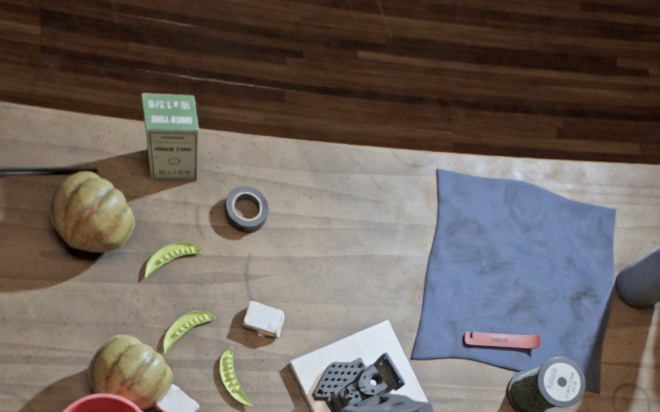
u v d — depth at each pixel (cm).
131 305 89.9
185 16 195.3
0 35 182.4
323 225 98.4
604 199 110.0
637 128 223.4
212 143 96.9
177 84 191.0
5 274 87.2
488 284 102.6
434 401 97.1
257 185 97.3
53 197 84.1
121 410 80.7
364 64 205.7
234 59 196.4
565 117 218.3
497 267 103.5
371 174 101.7
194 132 84.6
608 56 225.9
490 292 102.4
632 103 224.7
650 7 232.9
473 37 216.0
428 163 104.3
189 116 84.4
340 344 94.0
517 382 98.2
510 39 218.9
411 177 103.2
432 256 101.3
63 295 88.3
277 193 97.7
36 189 90.1
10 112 91.3
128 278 90.5
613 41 227.4
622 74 225.9
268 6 201.9
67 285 88.6
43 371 85.9
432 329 99.0
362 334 95.0
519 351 101.5
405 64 208.9
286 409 91.9
